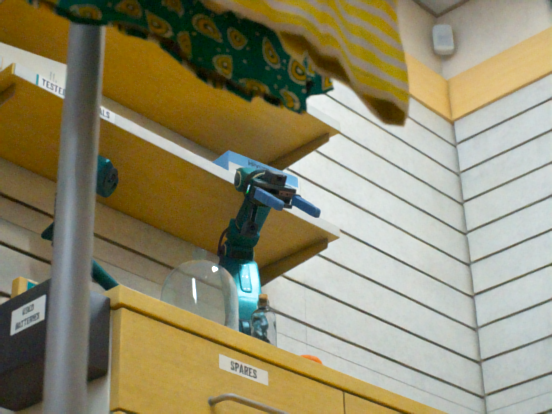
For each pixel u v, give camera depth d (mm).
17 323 1628
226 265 2457
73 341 941
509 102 3611
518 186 3476
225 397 1695
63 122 1048
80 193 1006
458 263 3472
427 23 3924
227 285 2428
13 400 1693
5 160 2355
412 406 2063
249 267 2468
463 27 3883
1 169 2339
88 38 1085
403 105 1038
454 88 3773
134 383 1619
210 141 2797
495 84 3659
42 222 2368
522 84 3584
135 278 2500
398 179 3398
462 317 3381
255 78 1112
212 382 1730
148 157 2360
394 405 2026
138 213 2544
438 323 3279
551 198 3378
